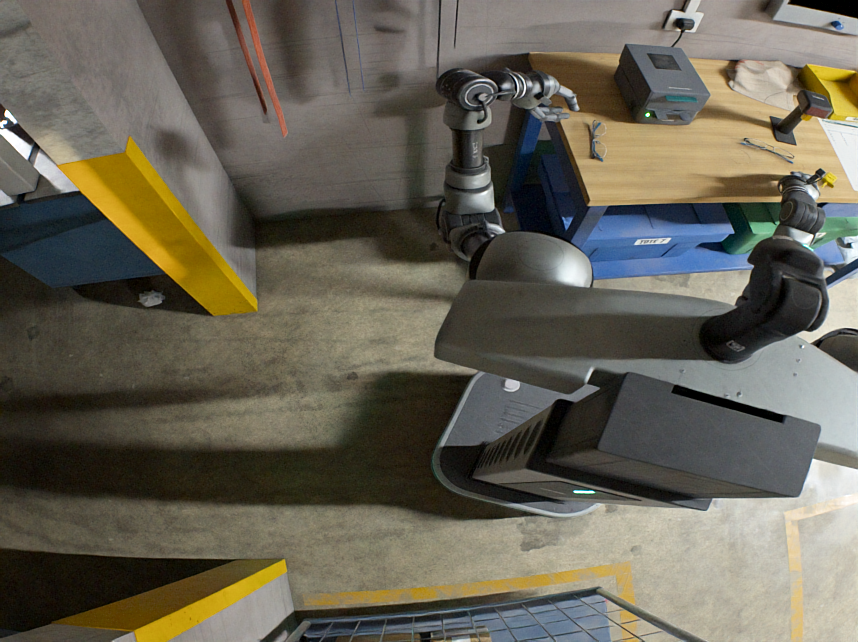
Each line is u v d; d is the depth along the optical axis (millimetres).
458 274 2119
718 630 1654
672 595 1713
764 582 1714
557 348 628
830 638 1605
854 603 1654
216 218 1665
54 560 1730
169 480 1854
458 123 958
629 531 1801
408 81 1451
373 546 1789
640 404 548
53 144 944
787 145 1257
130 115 1039
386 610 1710
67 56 751
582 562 1766
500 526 1814
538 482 998
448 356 669
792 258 504
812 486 1837
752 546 1766
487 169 1072
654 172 1212
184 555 1762
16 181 1296
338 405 1954
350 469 1879
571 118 1262
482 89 898
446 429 1675
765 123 1281
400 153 1820
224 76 1333
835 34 1194
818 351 628
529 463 763
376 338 2035
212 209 1629
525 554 1779
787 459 525
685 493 715
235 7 1085
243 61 1286
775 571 1727
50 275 1877
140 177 1116
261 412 1943
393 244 2160
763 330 520
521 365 624
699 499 742
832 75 1333
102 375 1981
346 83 1434
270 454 1893
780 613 1664
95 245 1707
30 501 1806
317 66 1348
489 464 1286
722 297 2095
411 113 1604
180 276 1668
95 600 1684
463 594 1731
